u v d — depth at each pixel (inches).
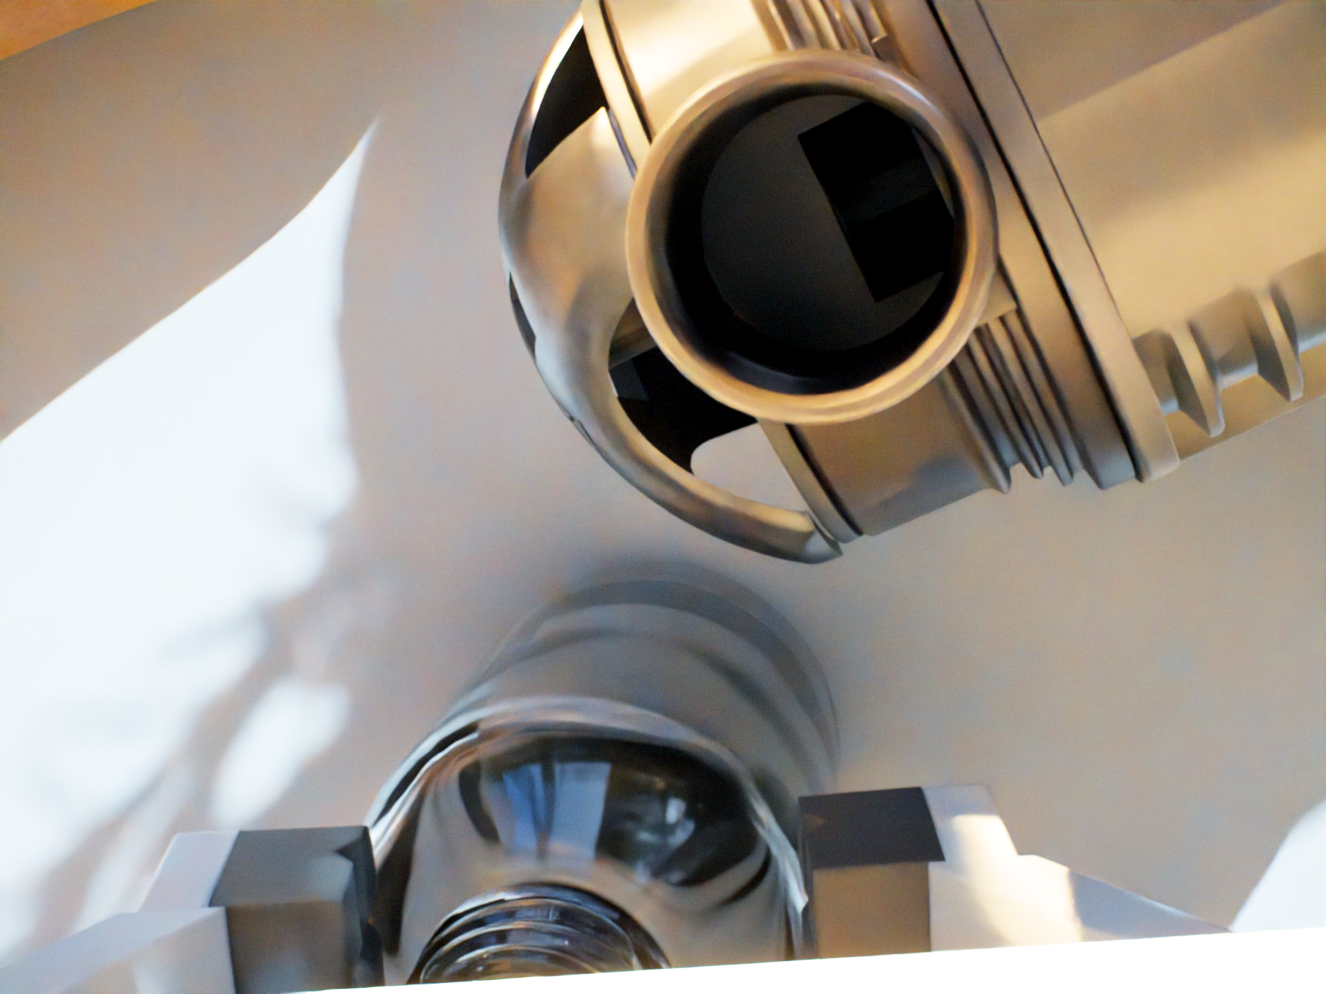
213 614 9.83
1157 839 9.57
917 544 9.47
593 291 6.16
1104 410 6.10
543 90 6.88
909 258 6.46
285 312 9.58
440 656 9.75
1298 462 9.27
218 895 6.26
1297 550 9.32
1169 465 6.15
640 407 7.31
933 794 6.67
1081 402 6.05
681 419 7.43
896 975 4.76
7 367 9.74
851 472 6.30
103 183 9.57
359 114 9.42
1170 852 9.58
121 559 9.83
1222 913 9.59
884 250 6.55
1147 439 5.97
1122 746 9.52
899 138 6.54
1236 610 9.39
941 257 6.39
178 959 6.02
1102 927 5.61
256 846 6.59
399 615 9.74
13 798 10.05
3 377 9.75
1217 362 5.98
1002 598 9.48
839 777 9.67
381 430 9.62
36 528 9.84
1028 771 9.58
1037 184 5.69
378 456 9.64
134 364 9.68
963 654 9.53
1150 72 5.61
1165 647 9.44
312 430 9.65
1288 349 5.85
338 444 9.65
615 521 9.59
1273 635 9.39
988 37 5.65
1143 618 9.43
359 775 9.88
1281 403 7.14
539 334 6.49
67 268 9.65
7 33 8.30
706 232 6.02
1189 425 7.17
